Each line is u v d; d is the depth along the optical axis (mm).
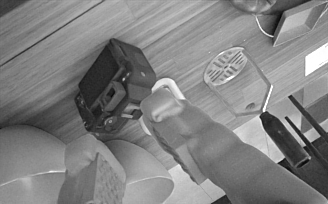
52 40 431
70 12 413
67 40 441
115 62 450
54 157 445
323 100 2928
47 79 474
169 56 552
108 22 449
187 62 584
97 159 152
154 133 160
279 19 610
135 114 470
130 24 468
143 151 624
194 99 681
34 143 453
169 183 660
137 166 574
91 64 490
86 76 491
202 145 128
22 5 380
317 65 809
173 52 549
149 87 470
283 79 787
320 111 3096
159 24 491
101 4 424
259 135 3540
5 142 449
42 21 405
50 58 450
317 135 4430
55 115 536
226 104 621
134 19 464
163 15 482
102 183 145
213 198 4448
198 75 627
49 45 435
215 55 605
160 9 472
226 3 520
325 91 3453
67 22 422
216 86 682
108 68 459
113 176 158
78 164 152
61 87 497
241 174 108
